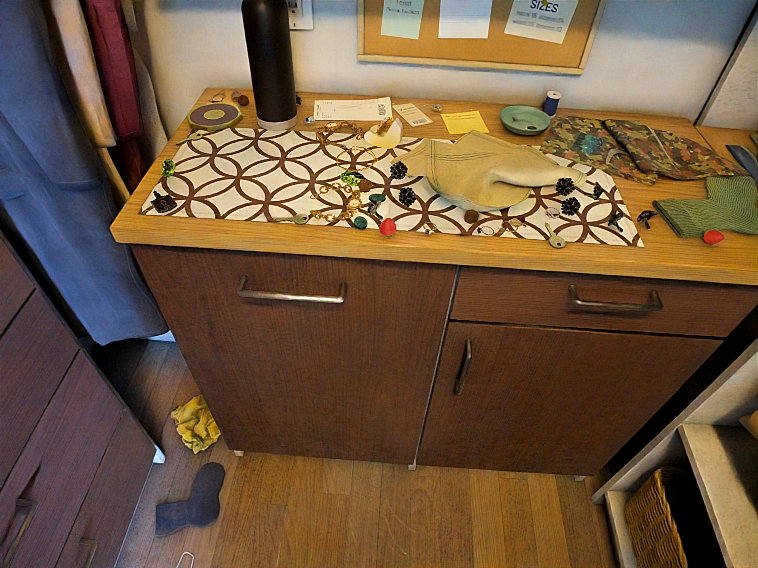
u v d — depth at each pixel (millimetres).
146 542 1193
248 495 1284
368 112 909
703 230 682
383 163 792
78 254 775
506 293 746
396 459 1244
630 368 871
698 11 803
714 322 764
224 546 1195
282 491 1294
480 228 673
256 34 737
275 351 907
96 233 753
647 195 756
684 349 819
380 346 871
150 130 923
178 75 959
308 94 959
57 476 850
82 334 981
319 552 1193
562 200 737
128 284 849
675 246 674
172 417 1408
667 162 814
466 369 842
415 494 1299
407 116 905
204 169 768
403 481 1322
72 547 901
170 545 1191
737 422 916
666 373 876
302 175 763
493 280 727
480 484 1321
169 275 766
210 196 720
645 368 868
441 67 914
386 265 716
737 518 804
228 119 865
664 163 809
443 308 780
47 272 814
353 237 667
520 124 889
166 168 742
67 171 655
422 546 1209
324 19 863
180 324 864
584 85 918
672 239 684
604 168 799
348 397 1018
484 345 847
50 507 833
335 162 790
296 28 872
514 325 805
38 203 723
